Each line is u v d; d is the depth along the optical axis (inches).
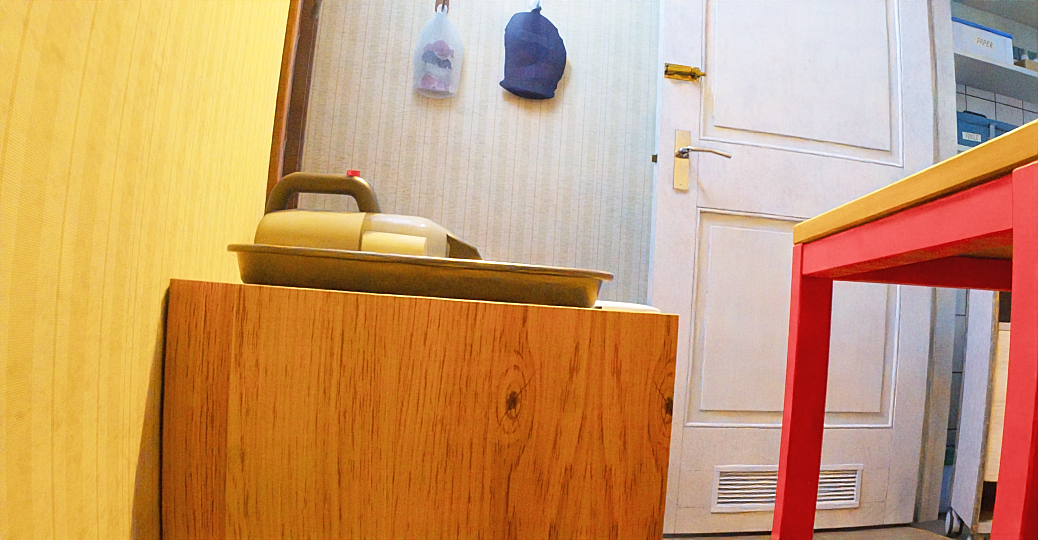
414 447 19.86
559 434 20.64
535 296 22.26
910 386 95.74
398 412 19.82
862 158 96.22
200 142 22.04
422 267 21.53
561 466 20.61
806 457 25.79
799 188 94.28
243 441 18.99
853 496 93.85
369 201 40.60
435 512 19.89
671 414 21.29
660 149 91.61
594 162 104.79
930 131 97.93
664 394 21.27
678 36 92.66
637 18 106.96
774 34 95.06
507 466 20.32
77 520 11.45
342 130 98.27
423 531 19.81
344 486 19.45
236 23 26.31
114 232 13.42
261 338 19.20
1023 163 12.48
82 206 11.32
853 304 95.10
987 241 14.39
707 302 92.04
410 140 99.98
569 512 20.60
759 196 93.36
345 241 38.94
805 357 25.98
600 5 105.94
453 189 100.85
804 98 95.28
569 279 22.36
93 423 12.55
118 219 13.63
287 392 19.27
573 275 22.13
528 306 20.61
